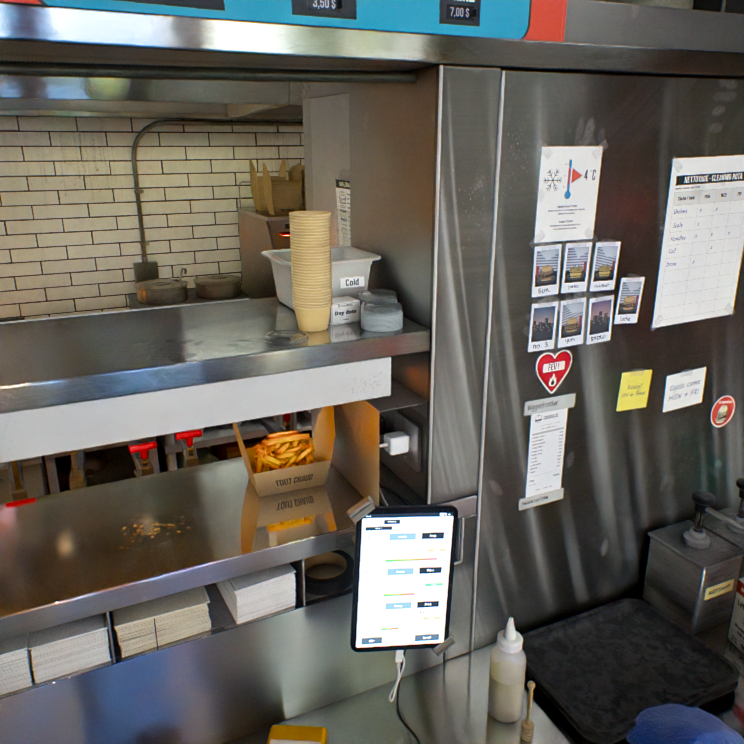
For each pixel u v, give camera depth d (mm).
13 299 3333
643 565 1467
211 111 3277
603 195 1131
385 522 994
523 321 1135
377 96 1131
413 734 1128
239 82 2477
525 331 1143
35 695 949
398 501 1176
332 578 1134
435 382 1088
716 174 1226
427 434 1121
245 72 955
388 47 897
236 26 812
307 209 1766
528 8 986
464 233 1031
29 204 3246
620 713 1151
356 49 880
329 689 1178
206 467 1300
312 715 1165
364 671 1201
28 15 724
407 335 1040
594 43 1130
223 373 931
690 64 1120
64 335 1029
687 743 1042
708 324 1334
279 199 3229
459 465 1159
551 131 1051
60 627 970
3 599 931
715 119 1188
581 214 1122
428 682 1234
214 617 1080
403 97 1056
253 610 1071
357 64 966
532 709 1177
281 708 1144
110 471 3155
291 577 1088
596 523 1362
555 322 1165
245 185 3652
